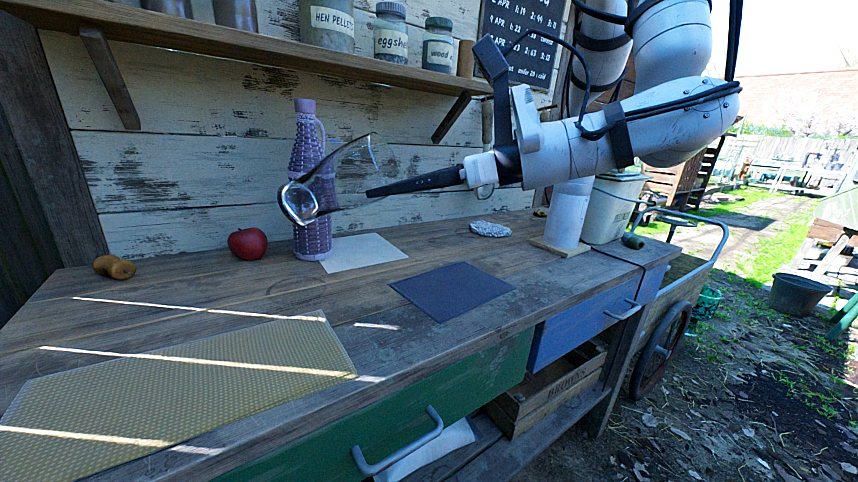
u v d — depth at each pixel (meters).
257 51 0.483
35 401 0.296
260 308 0.472
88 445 0.263
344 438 0.357
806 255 3.315
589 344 1.125
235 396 0.319
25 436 0.266
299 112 0.558
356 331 0.438
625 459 1.126
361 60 0.558
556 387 0.926
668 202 4.767
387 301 0.519
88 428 0.276
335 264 0.635
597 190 0.837
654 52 0.325
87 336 0.391
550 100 1.134
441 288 0.573
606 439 1.200
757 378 1.592
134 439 0.270
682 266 1.649
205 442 0.276
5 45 0.432
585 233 0.890
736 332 1.985
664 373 1.582
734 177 11.422
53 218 0.512
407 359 0.394
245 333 0.413
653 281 0.878
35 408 0.290
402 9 0.631
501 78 0.337
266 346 0.392
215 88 0.579
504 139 0.355
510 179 0.359
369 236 0.807
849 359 1.804
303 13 0.541
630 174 0.875
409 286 0.571
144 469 0.252
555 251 0.792
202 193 0.620
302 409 0.315
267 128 0.648
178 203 0.603
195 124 0.579
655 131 0.297
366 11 0.693
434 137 0.866
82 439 0.267
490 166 0.332
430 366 0.403
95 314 0.429
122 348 0.373
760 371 1.649
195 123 0.578
